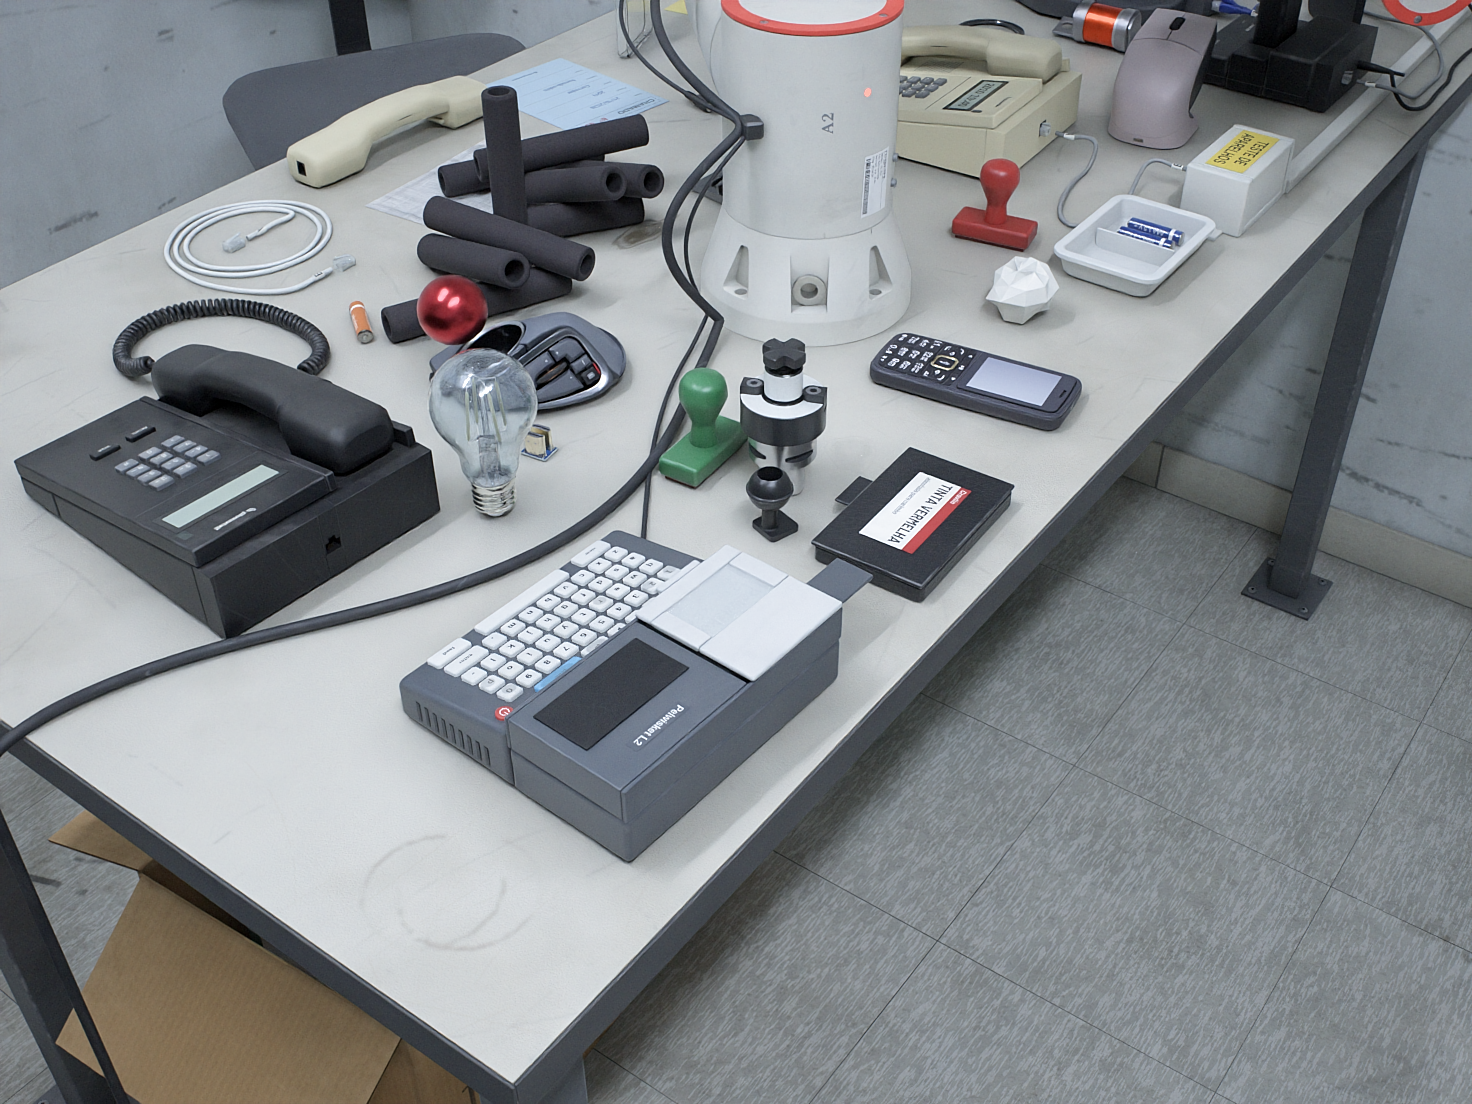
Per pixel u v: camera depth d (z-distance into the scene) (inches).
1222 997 60.70
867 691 31.95
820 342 42.25
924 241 47.03
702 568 31.69
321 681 32.18
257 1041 48.34
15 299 44.51
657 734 28.24
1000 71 51.83
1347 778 69.68
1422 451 76.27
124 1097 37.49
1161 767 70.26
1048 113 51.24
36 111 84.10
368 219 48.22
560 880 28.16
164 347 42.40
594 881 28.14
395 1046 46.90
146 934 50.84
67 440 36.99
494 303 43.10
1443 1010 60.12
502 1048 25.44
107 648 32.96
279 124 80.75
